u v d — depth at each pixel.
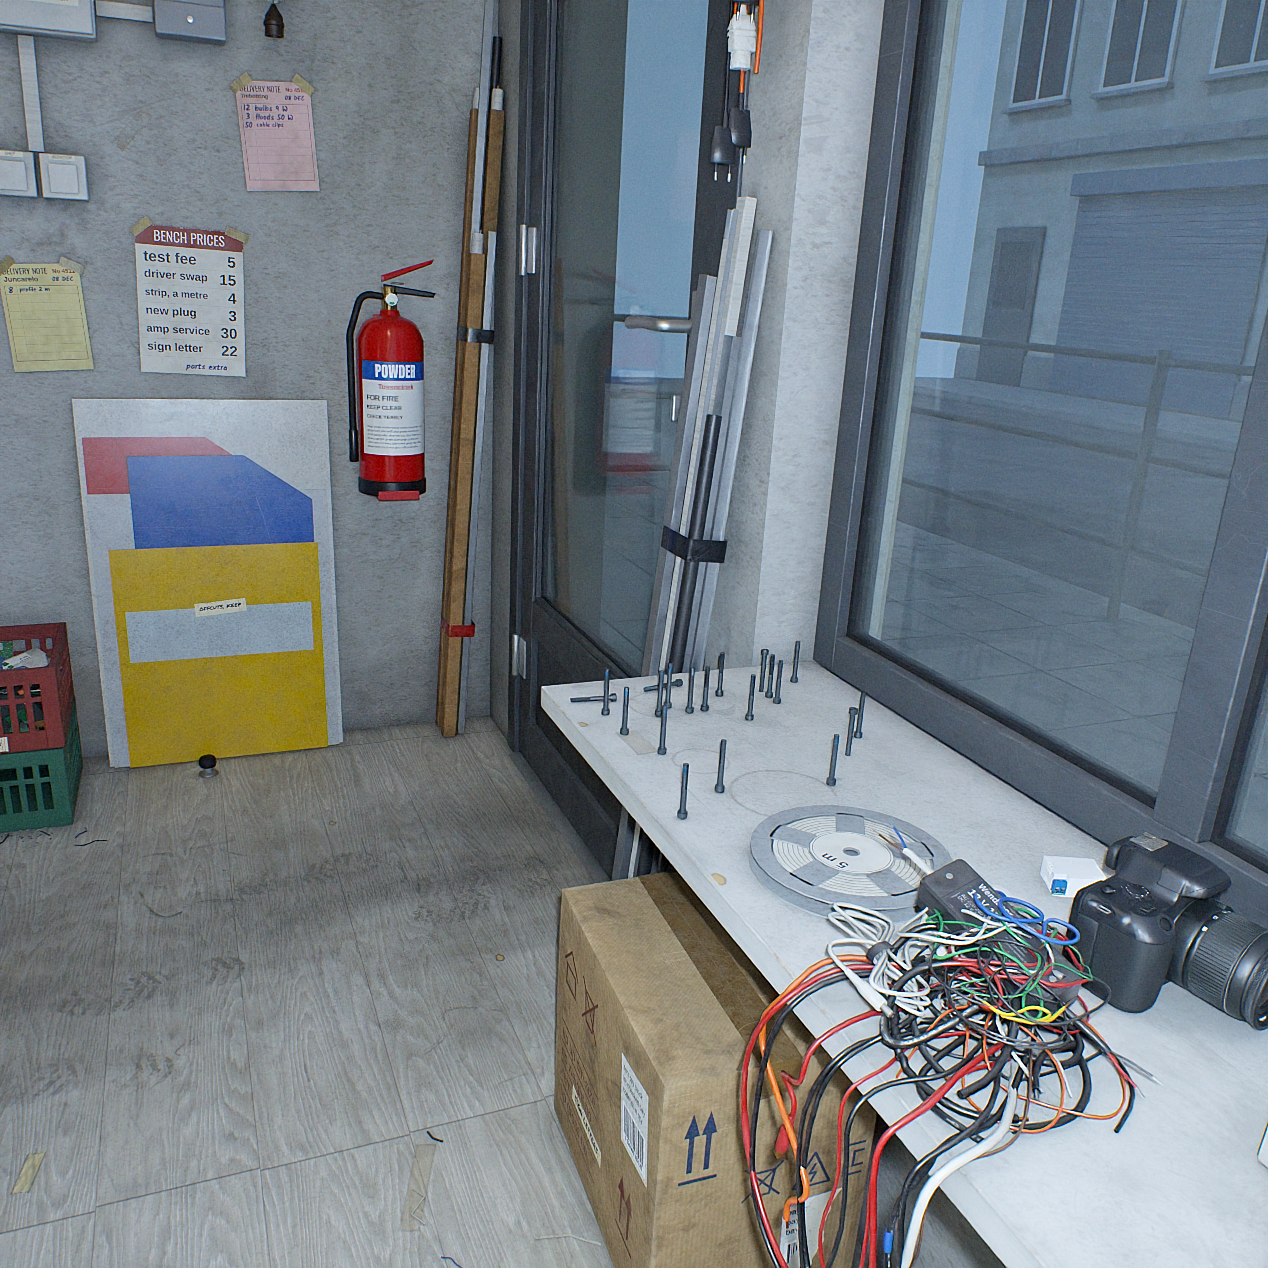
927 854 0.946
